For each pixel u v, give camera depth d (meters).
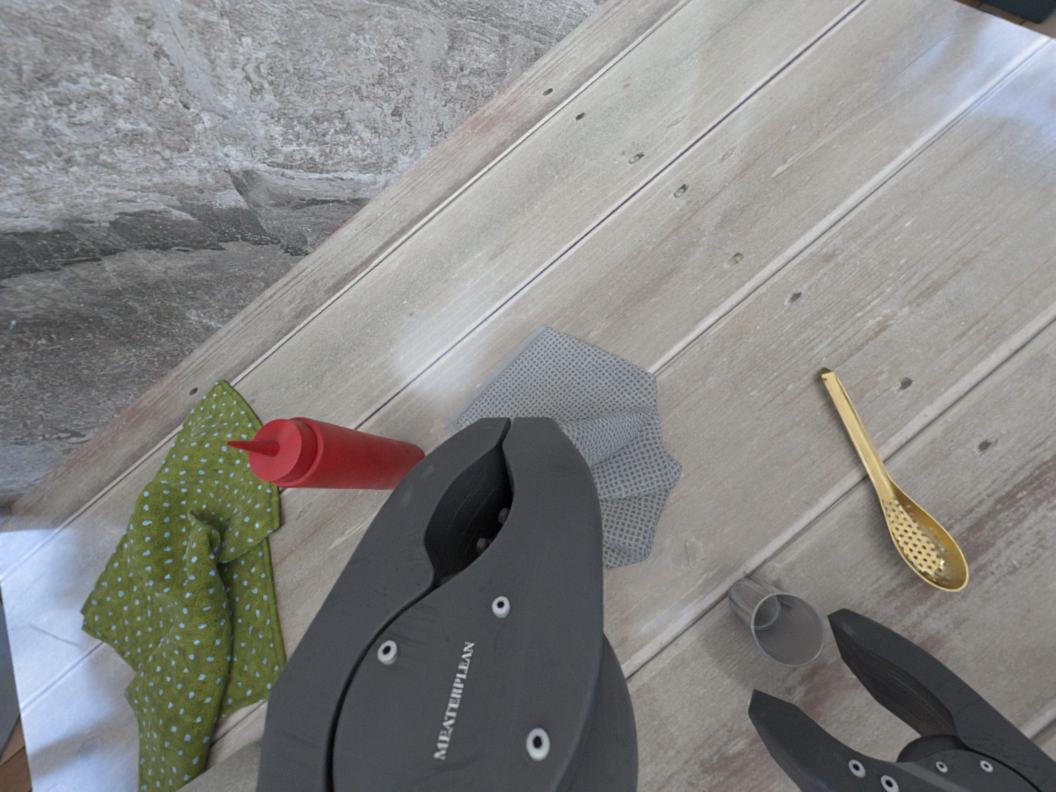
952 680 0.196
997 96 0.395
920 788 0.174
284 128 0.429
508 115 0.538
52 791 0.429
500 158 0.521
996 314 0.346
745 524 0.347
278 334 0.528
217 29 0.346
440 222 0.515
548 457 0.120
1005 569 0.300
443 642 0.074
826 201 0.407
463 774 0.058
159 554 0.447
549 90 0.533
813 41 0.460
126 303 0.459
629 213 0.455
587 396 0.397
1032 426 0.319
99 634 0.456
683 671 0.329
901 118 0.412
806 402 0.362
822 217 0.403
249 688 0.405
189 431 0.513
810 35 0.463
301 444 0.265
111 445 0.543
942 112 0.404
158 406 0.543
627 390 0.386
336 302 0.520
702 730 0.316
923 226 0.379
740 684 0.318
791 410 0.363
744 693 0.316
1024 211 0.362
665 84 0.492
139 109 0.353
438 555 0.105
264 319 0.541
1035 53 0.398
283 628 0.418
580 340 0.428
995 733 0.176
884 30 0.443
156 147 0.378
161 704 0.396
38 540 0.528
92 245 0.402
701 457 0.369
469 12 0.457
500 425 0.145
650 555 0.358
